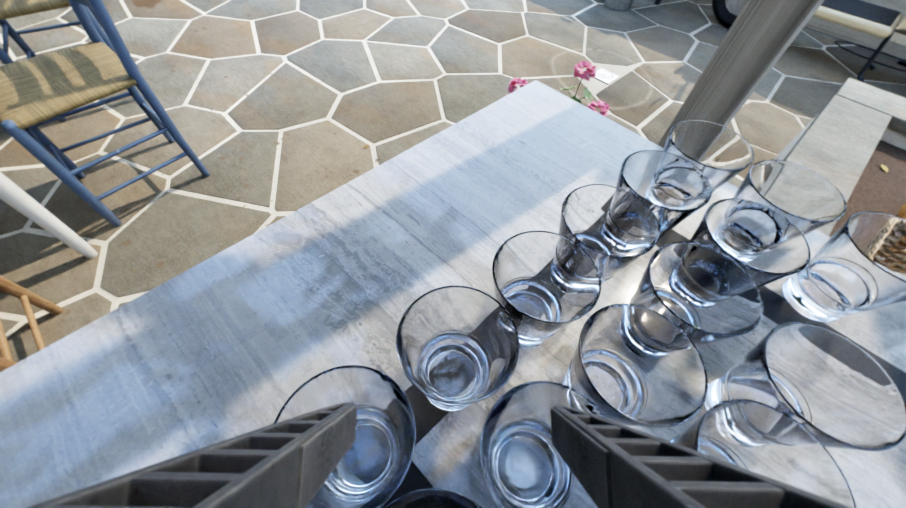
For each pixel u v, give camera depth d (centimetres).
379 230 42.0
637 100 207.3
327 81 205.9
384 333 34.8
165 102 188.4
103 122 177.1
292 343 33.9
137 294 125.3
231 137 175.1
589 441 9.4
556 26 258.5
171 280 37.2
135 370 31.9
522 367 33.4
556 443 12.4
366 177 47.0
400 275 38.6
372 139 177.7
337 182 159.9
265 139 174.6
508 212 44.5
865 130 125.7
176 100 189.8
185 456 7.6
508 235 42.4
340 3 265.8
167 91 194.1
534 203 45.5
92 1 104.1
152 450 28.4
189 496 6.5
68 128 173.5
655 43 249.3
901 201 118.8
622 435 10.3
